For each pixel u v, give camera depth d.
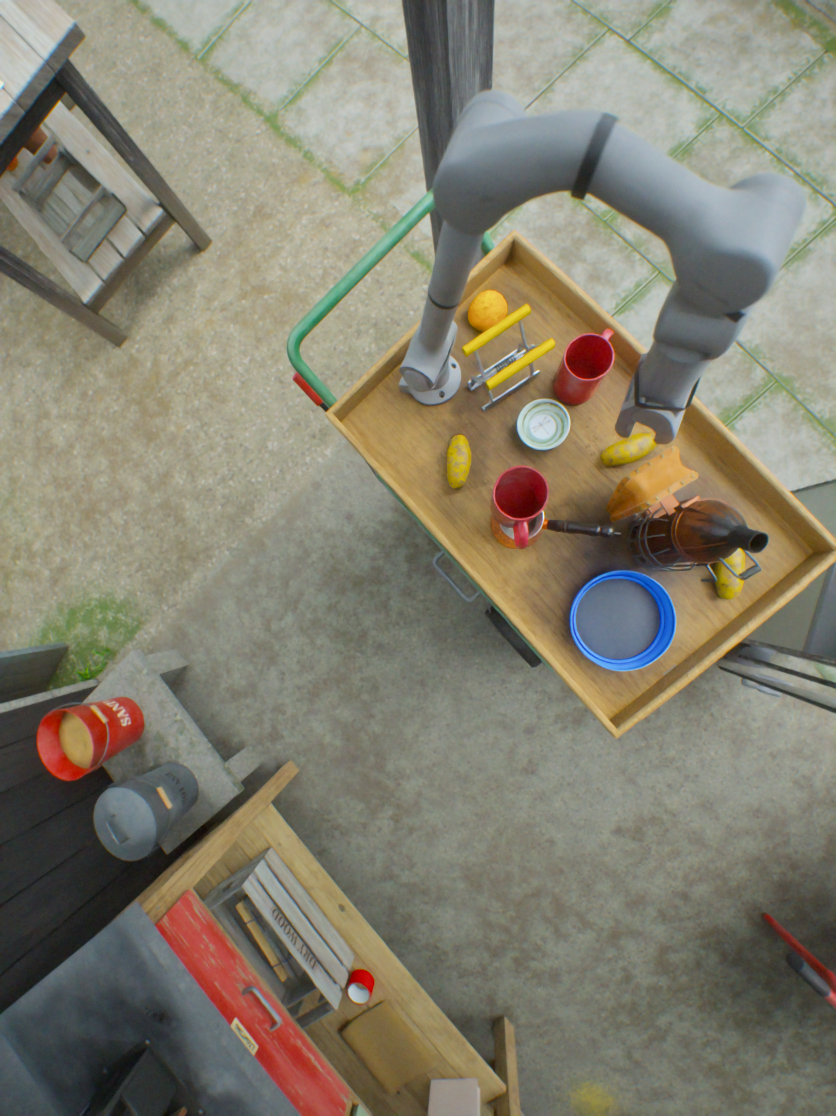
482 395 0.753
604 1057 1.463
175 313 1.766
